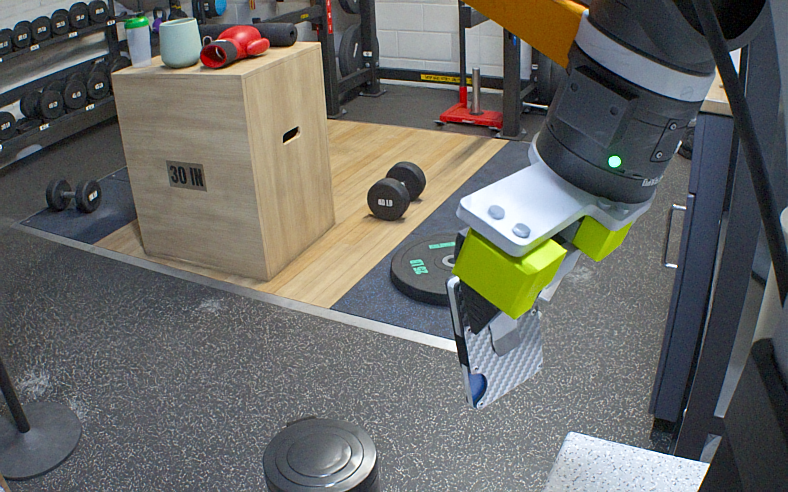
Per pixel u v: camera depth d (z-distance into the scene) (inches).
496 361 13.77
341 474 48.86
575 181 10.30
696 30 8.45
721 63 5.73
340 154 143.25
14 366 81.94
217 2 196.13
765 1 8.14
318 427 53.51
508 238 8.81
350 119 166.24
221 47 86.12
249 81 85.68
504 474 63.99
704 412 30.22
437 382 77.17
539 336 14.29
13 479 63.37
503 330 13.56
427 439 69.07
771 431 3.86
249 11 204.87
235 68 87.46
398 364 80.50
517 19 10.31
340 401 75.06
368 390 76.54
